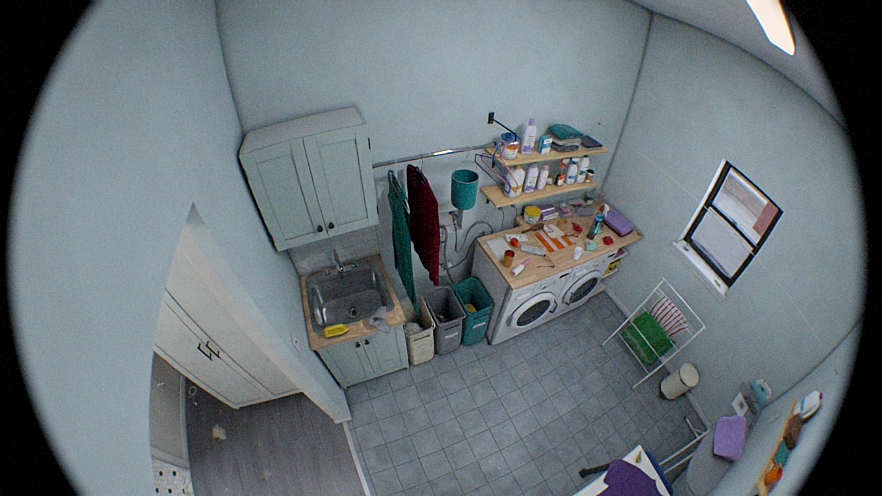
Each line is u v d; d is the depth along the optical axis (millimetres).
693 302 2070
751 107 1106
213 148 841
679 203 2023
